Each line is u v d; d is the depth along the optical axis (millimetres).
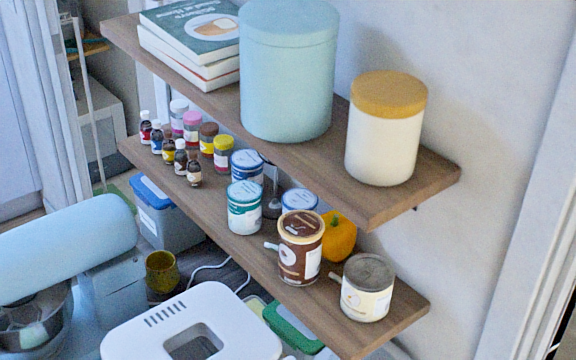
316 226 1194
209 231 1374
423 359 1306
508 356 1092
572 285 1114
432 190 1010
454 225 1098
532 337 1090
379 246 1280
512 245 995
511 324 1059
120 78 3404
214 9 1303
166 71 1254
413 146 967
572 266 992
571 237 960
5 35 2734
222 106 1158
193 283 1707
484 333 1117
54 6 2467
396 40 1044
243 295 1679
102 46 3284
